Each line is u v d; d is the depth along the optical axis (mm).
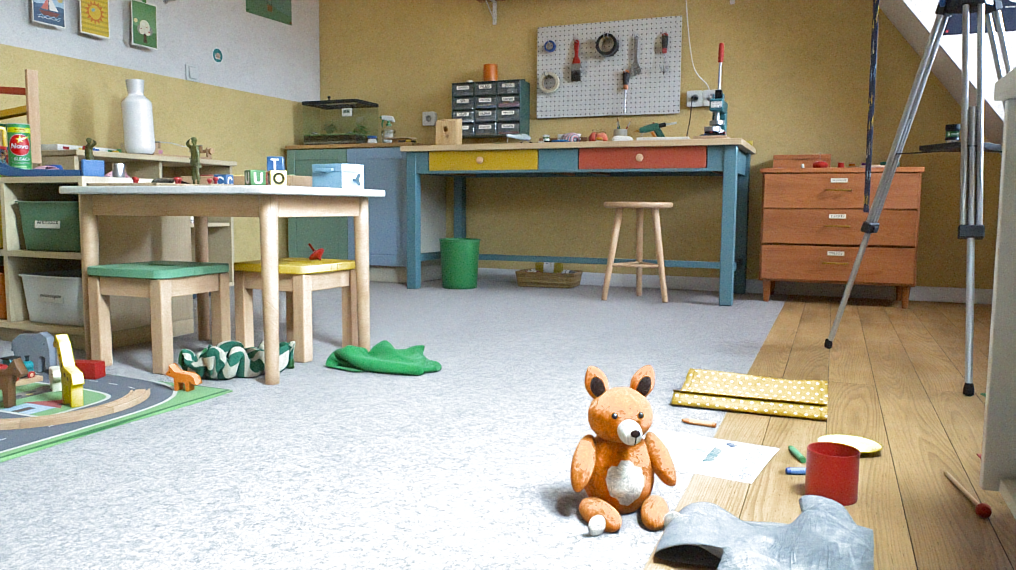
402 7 4706
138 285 2013
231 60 4244
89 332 2111
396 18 4728
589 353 2348
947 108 3659
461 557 978
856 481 1160
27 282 2386
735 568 833
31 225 2363
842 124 3838
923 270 3756
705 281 4146
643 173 4164
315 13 4902
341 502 1156
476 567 952
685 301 3664
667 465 1106
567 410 1690
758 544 958
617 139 3888
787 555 943
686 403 1716
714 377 1869
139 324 2448
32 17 3181
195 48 4002
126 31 3608
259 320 2956
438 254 4360
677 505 1155
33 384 1857
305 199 2003
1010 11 3111
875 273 3459
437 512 1122
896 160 2275
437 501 1164
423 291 3998
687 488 1225
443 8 4603
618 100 4230
